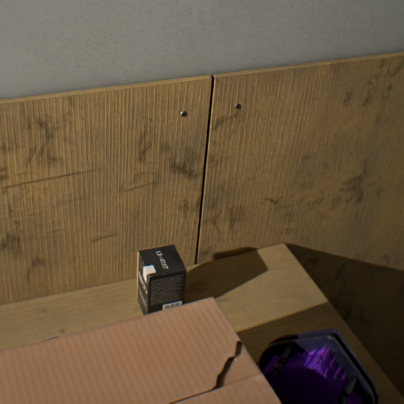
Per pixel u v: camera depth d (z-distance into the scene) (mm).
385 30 895
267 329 835
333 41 867
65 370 577
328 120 920
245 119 857
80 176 797
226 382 583
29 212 792
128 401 549
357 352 801
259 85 839
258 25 806
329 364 654
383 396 733
